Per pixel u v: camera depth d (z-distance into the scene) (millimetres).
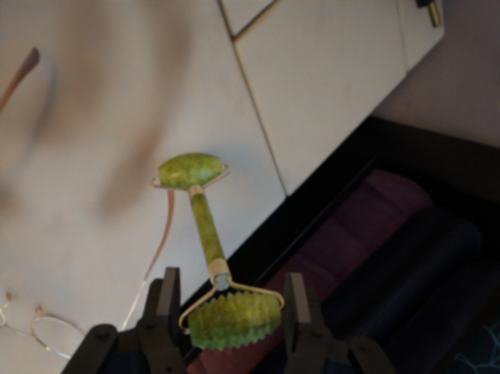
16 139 290
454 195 627
